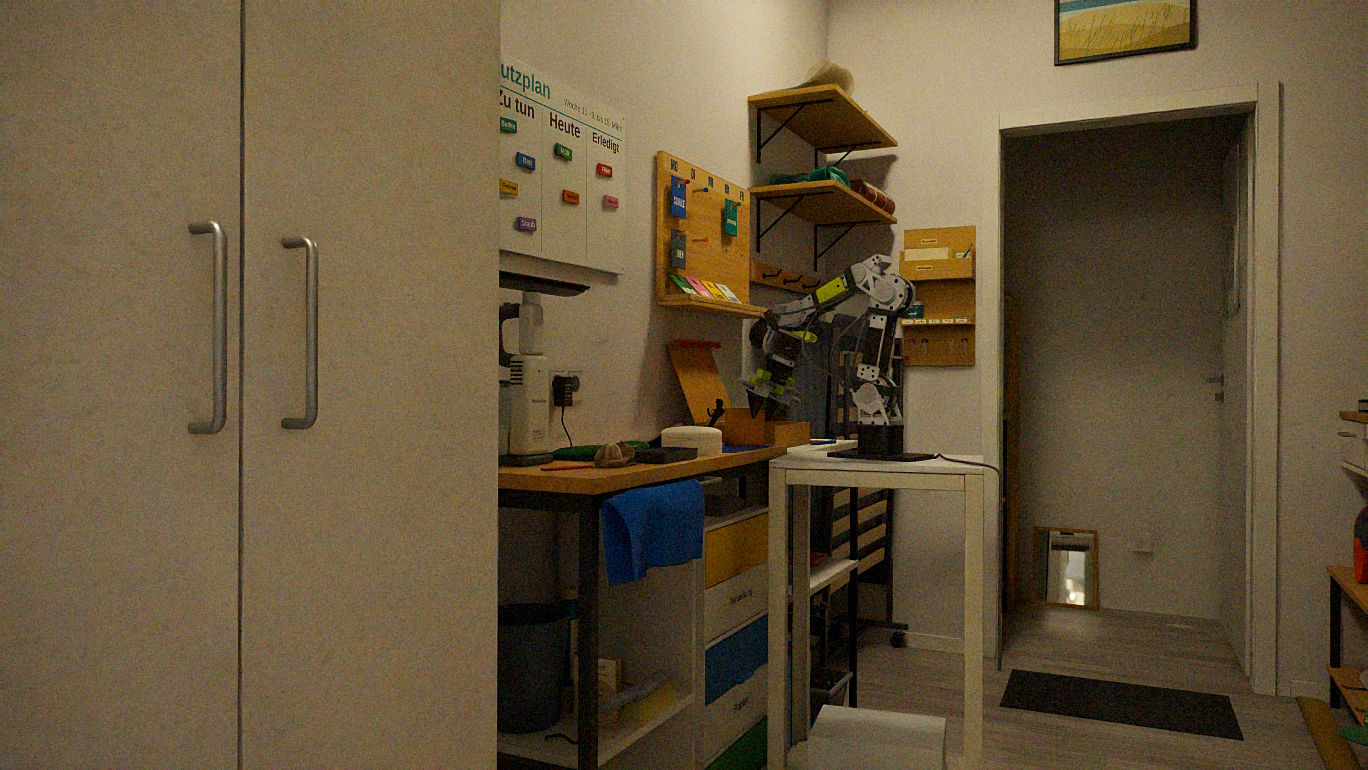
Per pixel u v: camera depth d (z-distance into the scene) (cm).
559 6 209.7
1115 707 298.1
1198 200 414.7
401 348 96.0
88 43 67.7
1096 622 405.1
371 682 92.5
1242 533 339.5
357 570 90.8
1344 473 303.9
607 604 200.4
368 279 91.9
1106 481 431.1
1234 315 365.1
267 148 81.4
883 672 334.2
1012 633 386.7
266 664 81.5
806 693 230.6
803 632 230.8
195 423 74.6
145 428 71.6
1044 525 443.0
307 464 85.4
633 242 240.0
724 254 285.2
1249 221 330.0
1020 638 379.3
